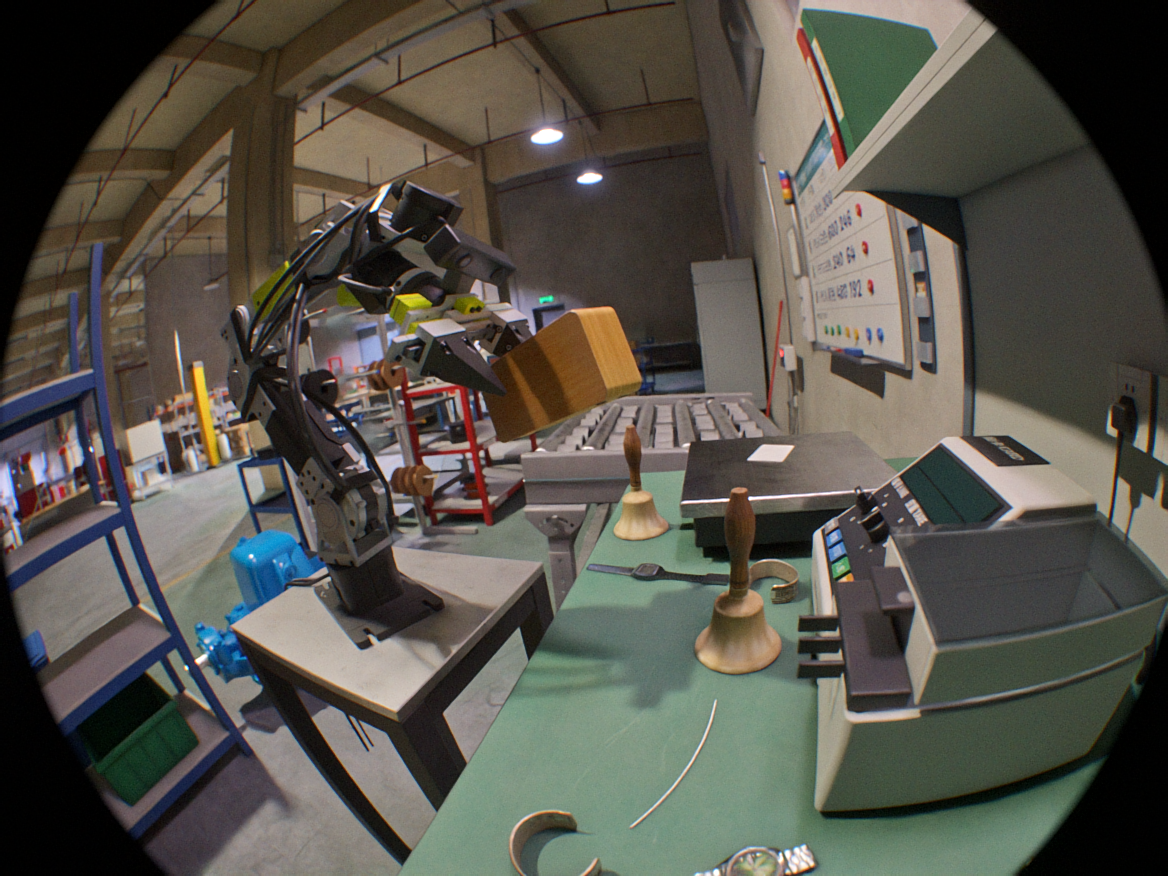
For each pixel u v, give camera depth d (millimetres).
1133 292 197
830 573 377
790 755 267
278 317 438
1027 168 334
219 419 11008
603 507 2531
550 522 1519
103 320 6809
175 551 3197
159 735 790
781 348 2897
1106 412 302
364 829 892
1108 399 295
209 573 2682
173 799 687
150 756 713
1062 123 167
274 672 489
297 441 495
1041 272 399
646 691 368
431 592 574
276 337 542
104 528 759
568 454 1486
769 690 339
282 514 3984
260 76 3445
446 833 234
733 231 8661
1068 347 374
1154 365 186
